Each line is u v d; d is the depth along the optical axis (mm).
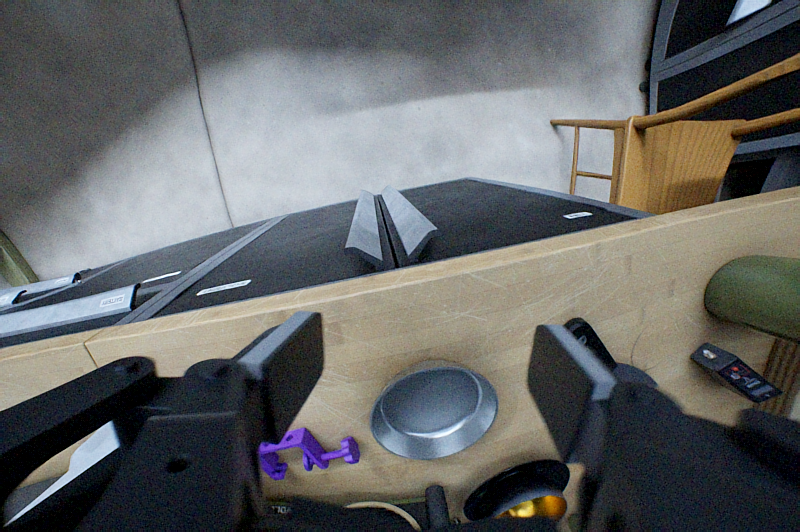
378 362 272
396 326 261
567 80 1037
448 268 261
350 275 336
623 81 1034
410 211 470
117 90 977
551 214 409
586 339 263
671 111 558
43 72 950
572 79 1035
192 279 470
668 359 296
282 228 789
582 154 1130
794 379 292
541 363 82
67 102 980
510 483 299
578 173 980
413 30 978
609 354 271
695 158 701
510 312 262
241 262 513
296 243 563
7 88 965
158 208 1133
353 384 278
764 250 256
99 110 995
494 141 1112
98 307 385
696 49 839
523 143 1116
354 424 294
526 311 263
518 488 285
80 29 913
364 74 1026
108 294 395
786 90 718
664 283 263
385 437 265
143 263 825
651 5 954
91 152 1041
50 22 909
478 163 1136
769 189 781
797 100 708
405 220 459
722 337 290
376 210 739
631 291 263
